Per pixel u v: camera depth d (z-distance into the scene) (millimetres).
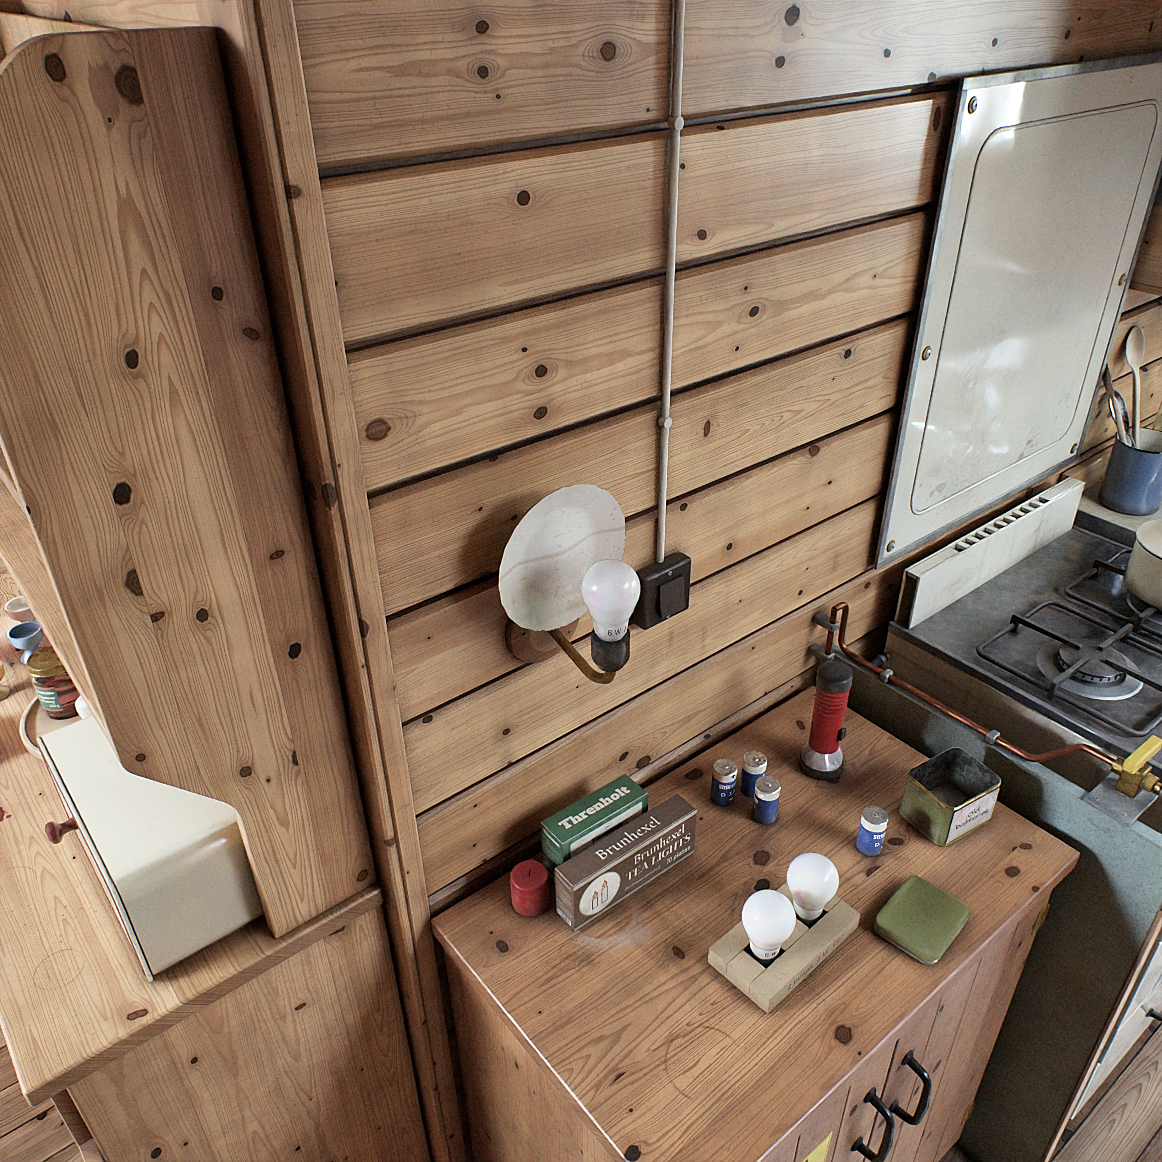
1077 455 1852
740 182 1027
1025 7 1207
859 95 1095
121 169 681
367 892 1152
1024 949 1356
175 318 746
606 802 1230
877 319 1287
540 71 826
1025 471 1740
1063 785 1298
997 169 1287
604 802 1230
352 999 1229
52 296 687
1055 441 1768
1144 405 2014
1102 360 1749
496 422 955
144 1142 1101
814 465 1337
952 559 1585
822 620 1498
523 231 883
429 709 1063
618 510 1048
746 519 1289
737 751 1437
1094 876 1302
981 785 1320
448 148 806
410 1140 1456
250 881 1074
